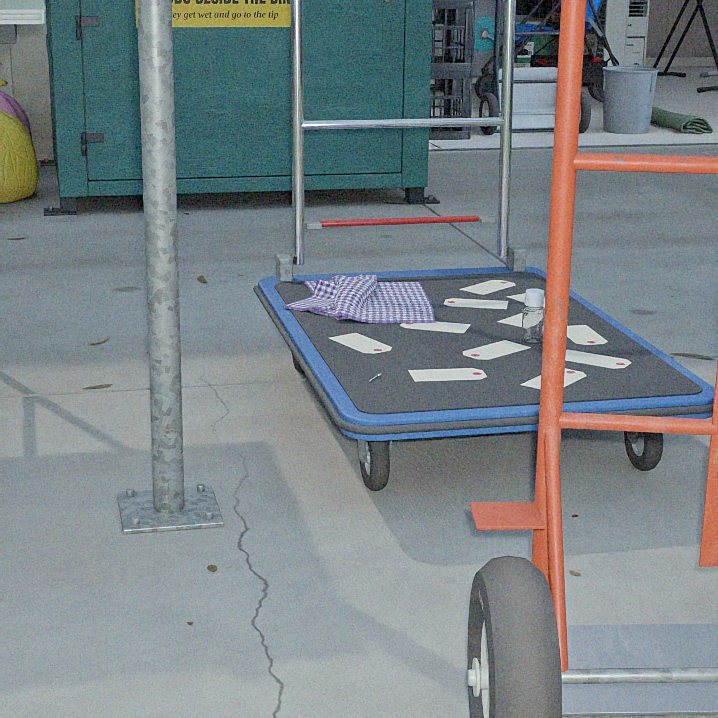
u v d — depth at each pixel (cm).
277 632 183.3
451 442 250.7
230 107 435.5
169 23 197.3
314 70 437.8
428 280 291.7
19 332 313.5
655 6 893.6
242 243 401.8
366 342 248.1
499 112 606.9
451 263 381.4
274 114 439.0
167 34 197.5
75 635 181.9
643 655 177.1
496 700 137.3
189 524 213.6
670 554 207.3
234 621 186.0
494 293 282.1
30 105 527.8
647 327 323.4
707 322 328.1
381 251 394.2
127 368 289.5
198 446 247.3
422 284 288.4
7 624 184.5
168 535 211.6
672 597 194.1
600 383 227.9
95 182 433.2
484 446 249.0
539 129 628.8
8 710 164.6
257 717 163.8
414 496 227.0
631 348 246.8
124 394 273.7
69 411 264.0
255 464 239.5
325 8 433.0
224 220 432.0
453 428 212.8
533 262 383.7
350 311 262.4
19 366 289.9
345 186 450.6
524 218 440.3
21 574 198.5
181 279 361.1
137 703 166.4
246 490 228.6
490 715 139.7
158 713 164.3
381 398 219.5
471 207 456.2
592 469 239.1
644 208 457.9
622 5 758.1
